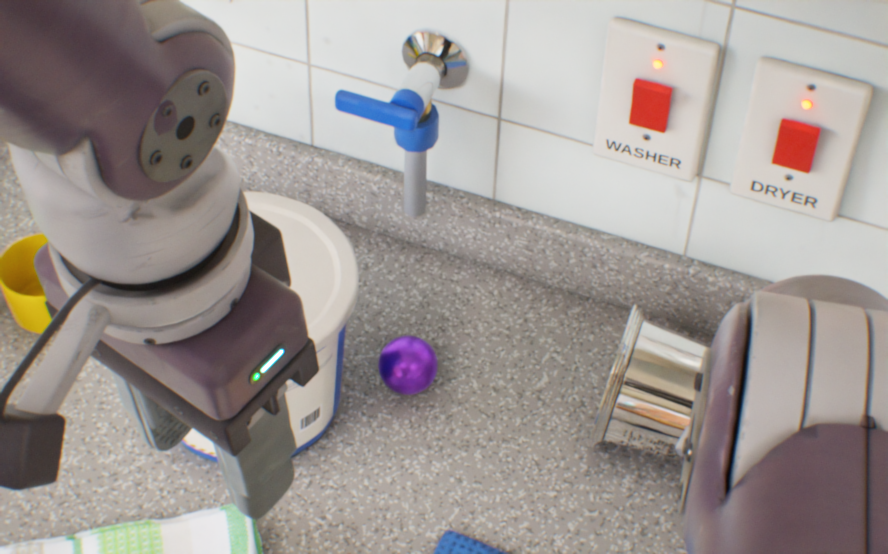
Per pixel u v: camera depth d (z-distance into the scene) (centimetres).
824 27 106.4
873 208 115.2
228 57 52.5
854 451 46.0
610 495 117.8
